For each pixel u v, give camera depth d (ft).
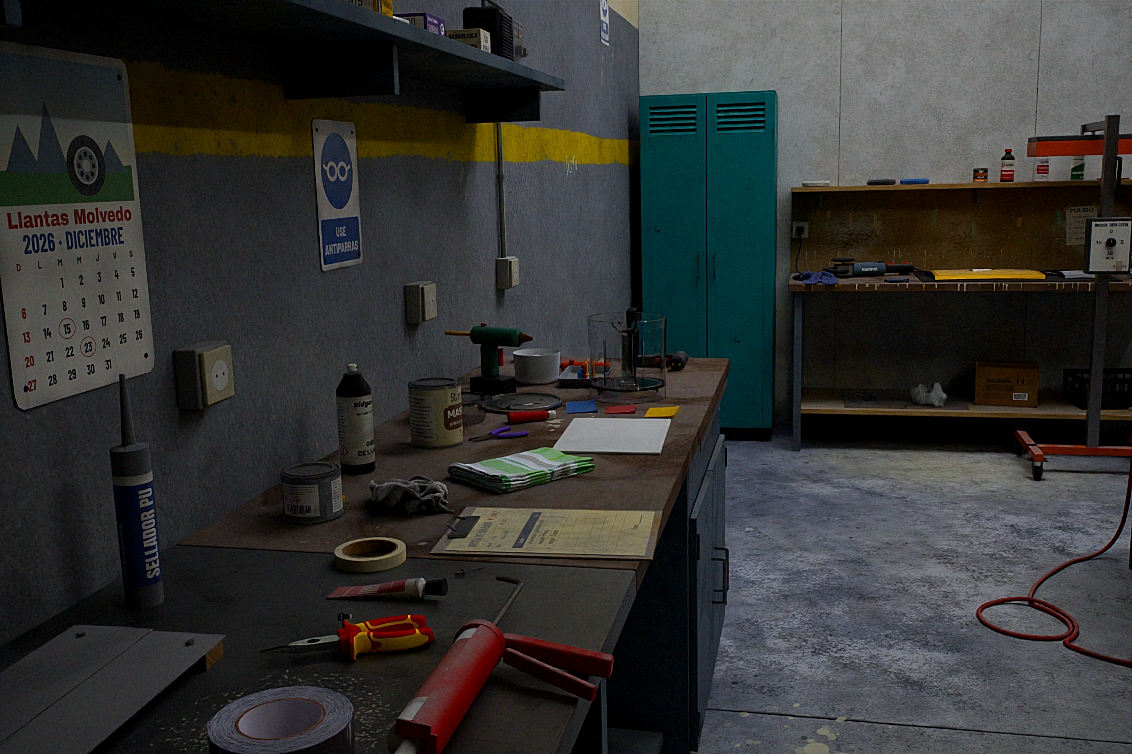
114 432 5.101
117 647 4.138
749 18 19.550
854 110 19.445
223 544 5.542
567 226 14.474
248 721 3.445
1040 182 18.328
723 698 10.019
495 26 8.993
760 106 18.384
